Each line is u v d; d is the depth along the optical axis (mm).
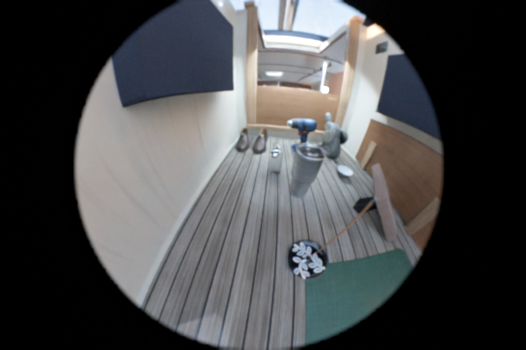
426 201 180
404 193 287
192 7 101
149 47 85
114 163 133
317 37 822
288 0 717
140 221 190
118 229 129
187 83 198
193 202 394
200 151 459
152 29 71
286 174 544
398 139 331
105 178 114
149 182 226
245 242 288
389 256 189
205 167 514
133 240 159
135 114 163
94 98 71
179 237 275
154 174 241
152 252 206
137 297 107
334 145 621
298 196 420
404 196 285
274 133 947
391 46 230
